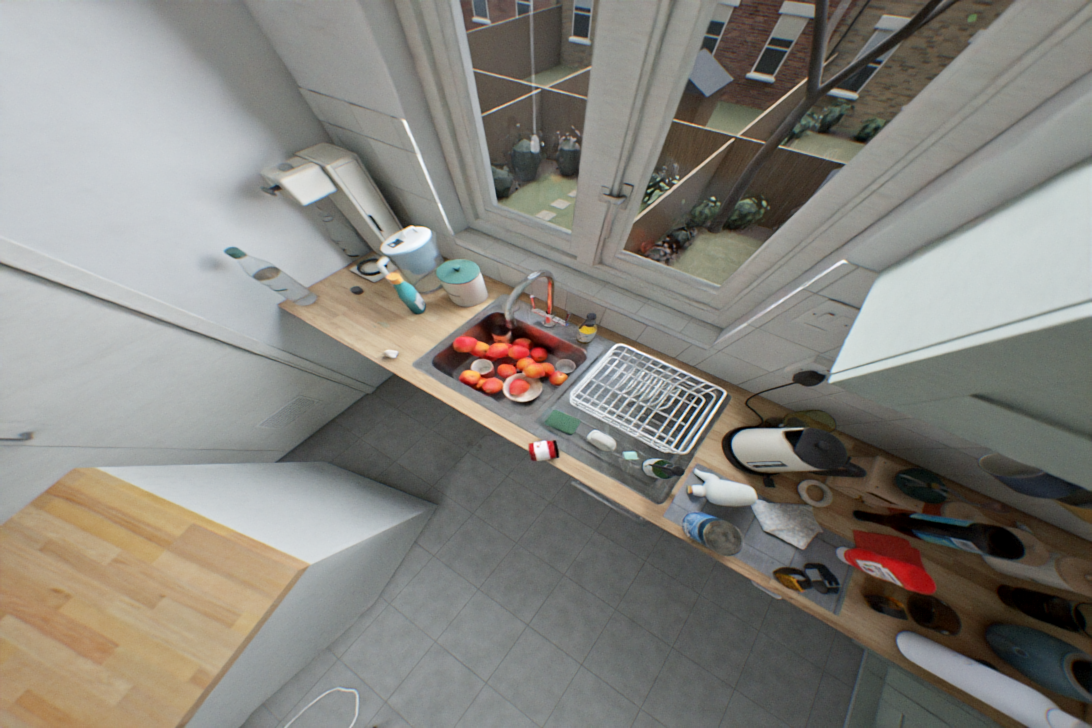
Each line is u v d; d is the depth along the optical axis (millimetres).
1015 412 263
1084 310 186
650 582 1383
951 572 692
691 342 850
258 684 745
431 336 995
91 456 939
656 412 879
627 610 1332
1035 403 253
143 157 636
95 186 616
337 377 1513
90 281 688
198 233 779
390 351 926
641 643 1278
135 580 648
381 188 958
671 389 889
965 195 335
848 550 681
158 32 556
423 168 766
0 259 581
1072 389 229
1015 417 266
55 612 620
